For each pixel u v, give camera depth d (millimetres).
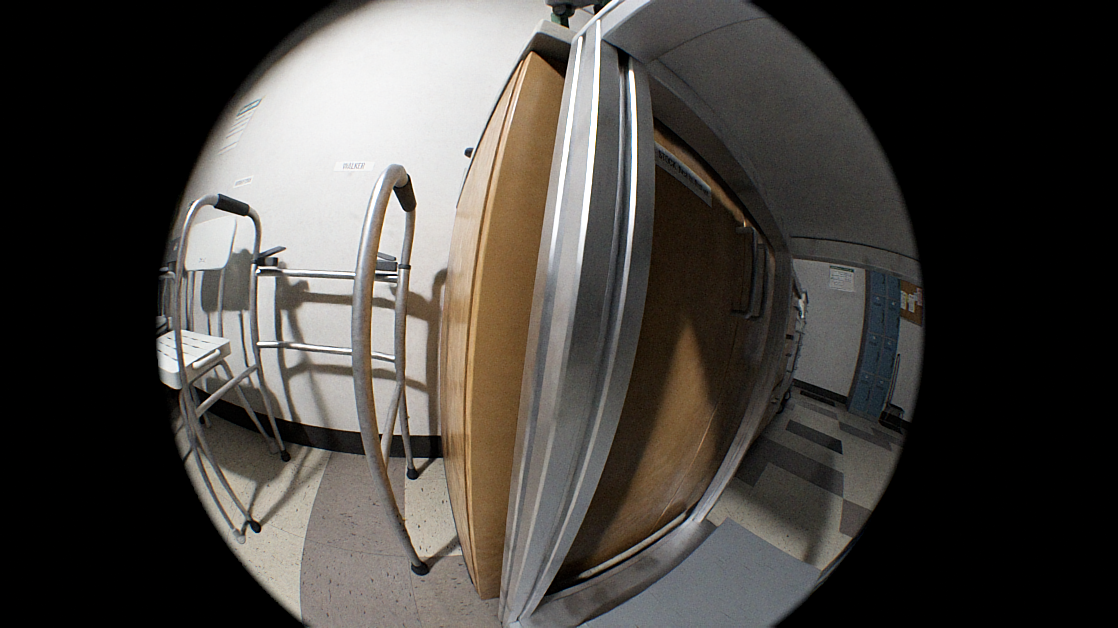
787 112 60
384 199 216
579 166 86
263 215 342
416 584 245
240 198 247
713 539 235
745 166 149
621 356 102
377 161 506
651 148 91
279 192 357
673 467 304
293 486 319
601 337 104
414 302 651
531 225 144
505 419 161
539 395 117
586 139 81
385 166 523
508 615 145
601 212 85
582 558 274
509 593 138
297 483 341
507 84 162
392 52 353
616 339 99
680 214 201
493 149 148
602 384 104
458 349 200
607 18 54
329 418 565
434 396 722
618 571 277
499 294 144
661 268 199
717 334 273
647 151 90
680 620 85
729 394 349
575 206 88
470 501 163
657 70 87
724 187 241
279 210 377
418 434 715
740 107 95
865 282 807
